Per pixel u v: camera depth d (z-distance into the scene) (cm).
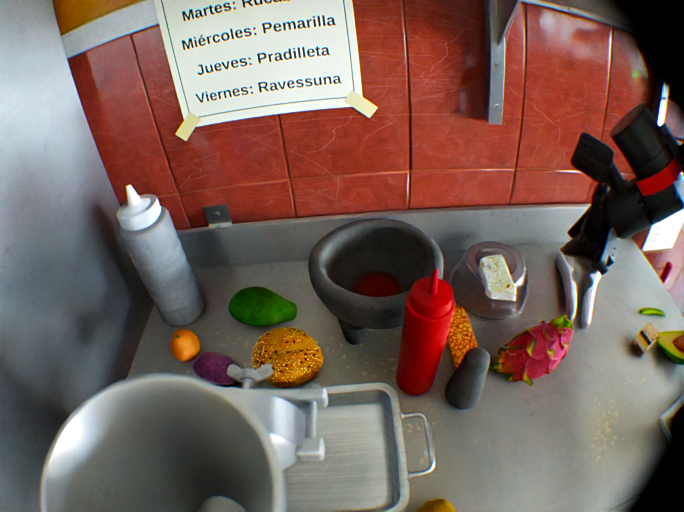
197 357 57.8
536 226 62.5
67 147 47.7
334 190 63.4
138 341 66.7
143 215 49.8
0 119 33.0
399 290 54.4
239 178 62.9
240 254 71.7
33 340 39.2
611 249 30.3
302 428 30.2
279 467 15.4
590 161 28.7
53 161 44.7
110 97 52.7
